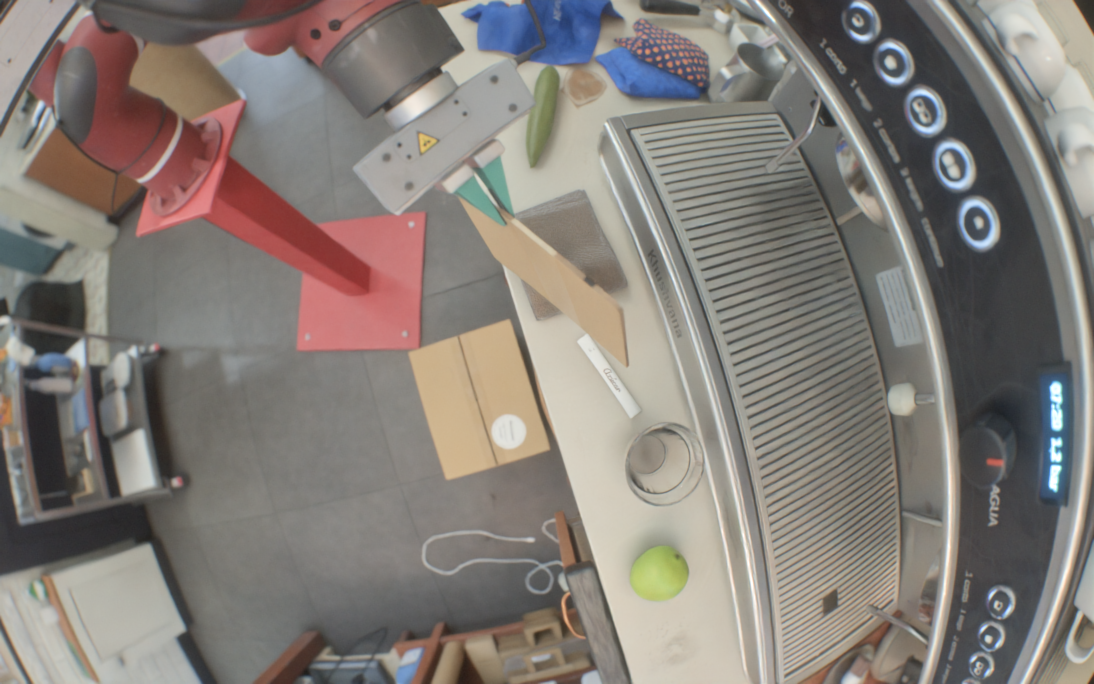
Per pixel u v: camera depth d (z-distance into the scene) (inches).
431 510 50.94
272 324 53.66
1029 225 2.67
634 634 16.77
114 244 56.41
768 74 16.65
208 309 54.14
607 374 17.76
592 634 18.35
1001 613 2.94
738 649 16.47
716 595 16.89
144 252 55.77
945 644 4.79
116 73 8.07
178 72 37.31
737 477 13.48
